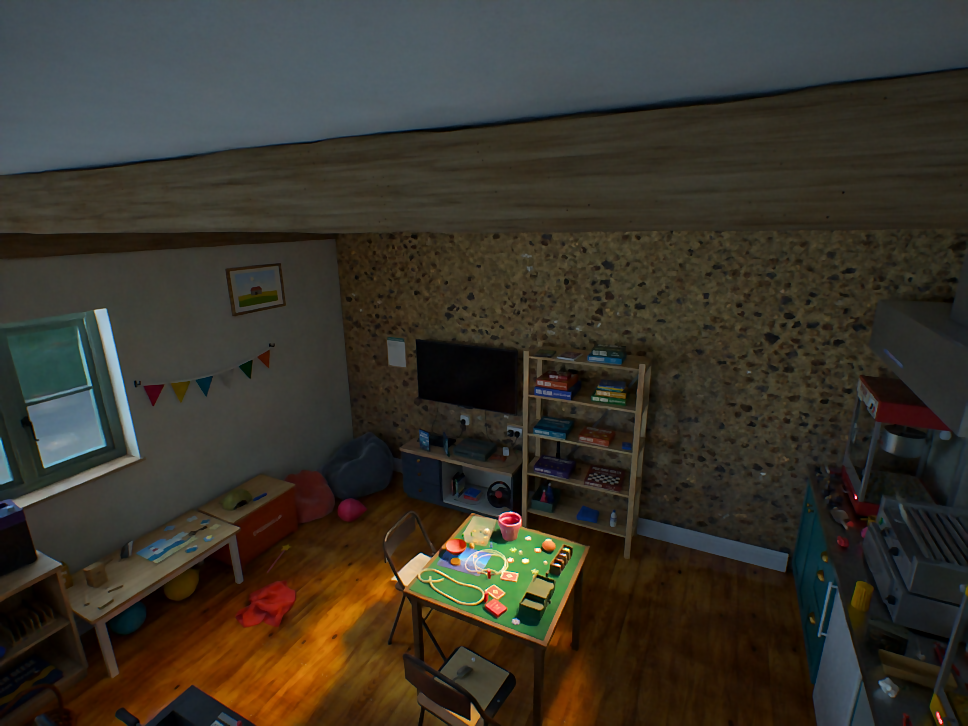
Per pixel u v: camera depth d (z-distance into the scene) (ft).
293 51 1.513
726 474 12.440
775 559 12.290
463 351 14.514
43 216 4.839
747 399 11.765
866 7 1.254
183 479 12.488
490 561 9.208
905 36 1.465
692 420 12.483
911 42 1.518
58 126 2.607
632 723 8.671
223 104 2.178
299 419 15.780
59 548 10.220
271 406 14.720
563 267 13.001
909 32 1.433
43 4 1.164
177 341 11.950
